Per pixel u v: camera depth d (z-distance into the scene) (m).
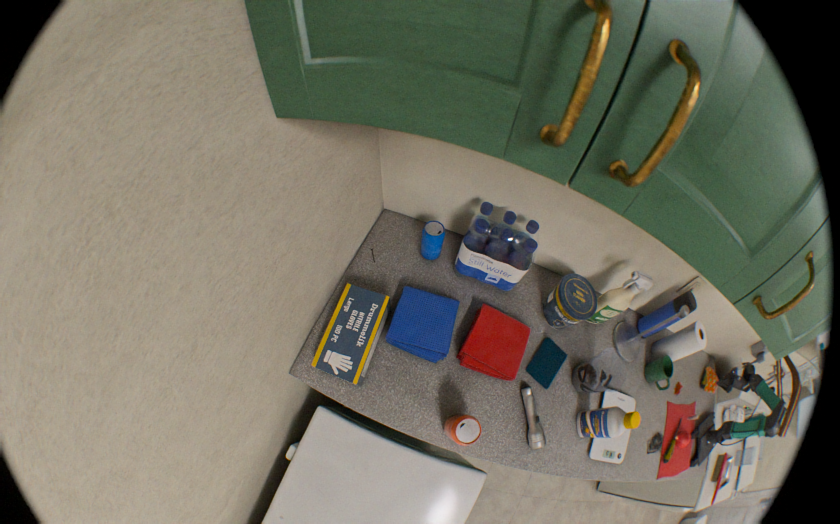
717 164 0.071
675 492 0.346
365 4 0.122
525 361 0.606
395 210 0.855
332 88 0.209
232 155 0.251
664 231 0.159
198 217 0.239
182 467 0.254
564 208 0.542
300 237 0.477
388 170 0.710
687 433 0.343
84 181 0.080
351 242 0.722
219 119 0.206
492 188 0.608
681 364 0.530
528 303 0.689
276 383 0.557
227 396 0.379
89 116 0.057
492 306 0.686
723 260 0.114
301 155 0.381
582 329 0.641
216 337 0.327
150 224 0.175
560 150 0.172
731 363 0.419
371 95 0.205
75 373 0.087
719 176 0.076
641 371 0.551
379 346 0.635
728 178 0.067
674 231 0.149
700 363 0.508
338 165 0.502
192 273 0.255
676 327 0.578
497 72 0.148
